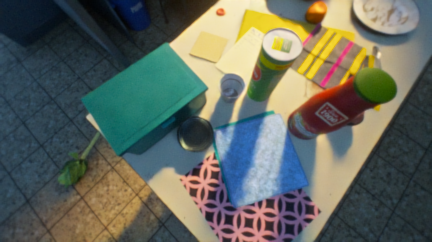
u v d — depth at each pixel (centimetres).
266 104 43.7
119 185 108.3
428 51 47.4
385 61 46.7
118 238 99.7
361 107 23.5
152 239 99.3
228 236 35.0
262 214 36.1
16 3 122.2
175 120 38.2
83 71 133.6
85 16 90.3
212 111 43.4
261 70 31.7
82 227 101.8
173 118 34.7
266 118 41.9
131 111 34.2
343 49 47.4
